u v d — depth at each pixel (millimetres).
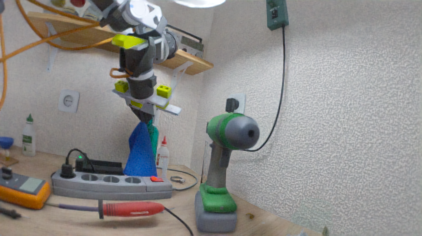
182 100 695
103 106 493
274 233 227
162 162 567
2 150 170
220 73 642
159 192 322
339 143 253
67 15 150
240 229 244
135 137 369
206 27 760
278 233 226
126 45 215
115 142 523
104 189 247
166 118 652
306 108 332
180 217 265
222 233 228
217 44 698
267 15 427
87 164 368
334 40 274
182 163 702
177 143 686
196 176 548
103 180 276
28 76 290
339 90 265
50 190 184
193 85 727
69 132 412
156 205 227
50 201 156
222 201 240
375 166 175
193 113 732
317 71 314
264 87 449
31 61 290
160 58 309
